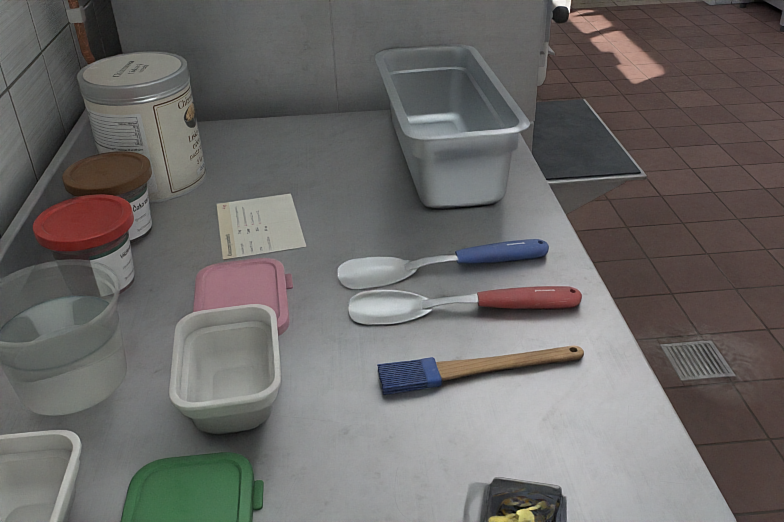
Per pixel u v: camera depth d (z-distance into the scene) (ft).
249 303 2.807
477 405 2.377
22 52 3.445
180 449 2.264
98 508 2.093
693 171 9.861
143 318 2.806
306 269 3.043
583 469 2.152
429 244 3.170
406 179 3.664
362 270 3.005
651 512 2.024
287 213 3.416
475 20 4.305
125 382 2.518
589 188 5.303
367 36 4.302
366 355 2.594
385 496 2.095
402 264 3.024
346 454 2.226
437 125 4.175
